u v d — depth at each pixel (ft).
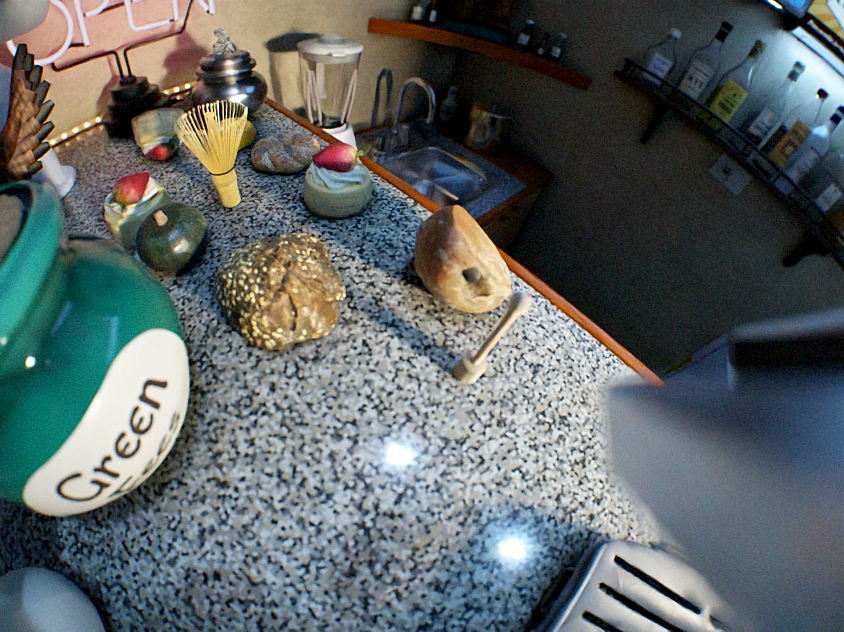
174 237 0.680
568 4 2.305
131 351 0.341
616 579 0.483
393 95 3.211
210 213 0.932
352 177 0.973
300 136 1.178
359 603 0.451
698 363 2.545
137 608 0.286
